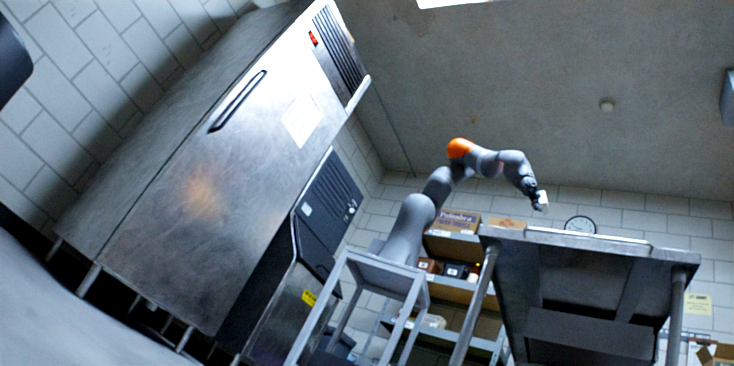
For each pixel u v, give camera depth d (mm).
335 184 2673
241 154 1810
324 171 2564
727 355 1699
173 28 2212
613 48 2224
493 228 1359
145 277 1437
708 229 2567
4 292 558
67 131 1760
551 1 2189
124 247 1356
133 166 1666
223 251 1767
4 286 596
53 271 1483
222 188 1736
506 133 3277
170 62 2235
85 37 1764
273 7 2383
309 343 2262
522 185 1627
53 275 1350
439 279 2838
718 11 1666
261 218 1952
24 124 1560
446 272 2932
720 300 2211
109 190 1622
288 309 2089
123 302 2093
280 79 1965
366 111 3838
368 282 1940
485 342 2399
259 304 1985
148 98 2144
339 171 2696
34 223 1642
